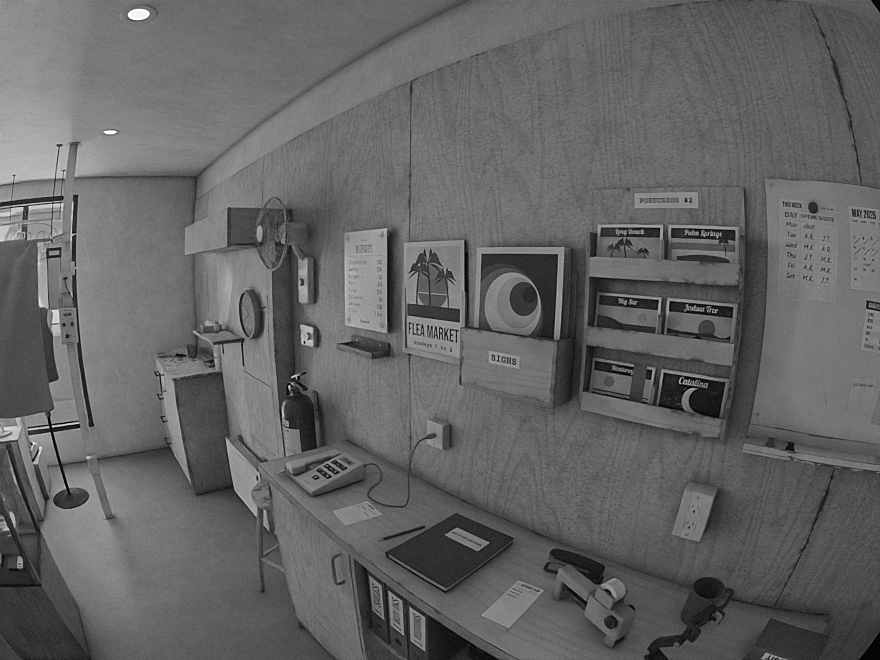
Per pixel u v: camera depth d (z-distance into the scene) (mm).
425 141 1241
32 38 641
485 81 1051
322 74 1602
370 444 1600
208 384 2700
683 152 716
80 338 2792
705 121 666
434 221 1247
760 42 522
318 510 1174
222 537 2211
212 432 2736
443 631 940
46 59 824
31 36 625
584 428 951
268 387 2041
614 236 841
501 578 881
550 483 1028
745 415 671
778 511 599
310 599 1363
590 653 607
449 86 1146
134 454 3120
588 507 948
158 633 1299
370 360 1542
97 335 2883
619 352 867
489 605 788
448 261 1207
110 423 2990
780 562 574
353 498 1258
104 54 995
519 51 958
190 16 955
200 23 1015
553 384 910
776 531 596
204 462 2698
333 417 1786
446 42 1144
